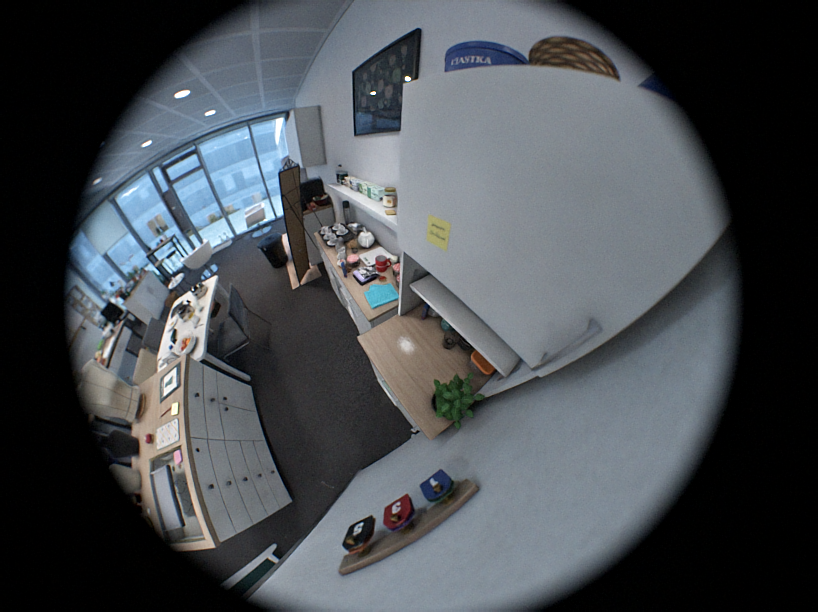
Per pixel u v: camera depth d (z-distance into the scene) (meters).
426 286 0.766
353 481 0.708
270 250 2.216
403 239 0.542
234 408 0.849
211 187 2.120
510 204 0.226
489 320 0.386
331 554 0.114
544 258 0.219
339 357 1.659
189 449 0.302
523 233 0.232
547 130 0.117
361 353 1.709
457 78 0.145
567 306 0.211
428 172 0.326
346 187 1.142
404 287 0.780
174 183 1.399
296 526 0.545
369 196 0.924
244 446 0.697
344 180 1.146
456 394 0.472
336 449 1.087
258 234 3.403
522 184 0.192
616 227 0.109
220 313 1.837
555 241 0.192
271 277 2.382
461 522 0.125
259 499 0.459
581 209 0.139
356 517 0.263
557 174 0.143
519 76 0.088
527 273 0.257
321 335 1.805
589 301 0.175
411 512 0.173
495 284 0.329
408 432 1.238
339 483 0.893
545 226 0.195
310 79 0.916
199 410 0.519
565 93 0.067
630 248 0.101
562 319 0.225
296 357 1.603
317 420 1.230
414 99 0.227
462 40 0.171
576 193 0.135
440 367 0.766
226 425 0.668
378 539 0.147
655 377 0.066
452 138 0.234
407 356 0.797
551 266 0.214
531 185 0.182
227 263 2.648
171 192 1.414
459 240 0.358
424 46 0.246
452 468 0.318
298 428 1.150
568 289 0.201
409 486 0.344
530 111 0.116
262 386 1.335
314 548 0.135
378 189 0.847
